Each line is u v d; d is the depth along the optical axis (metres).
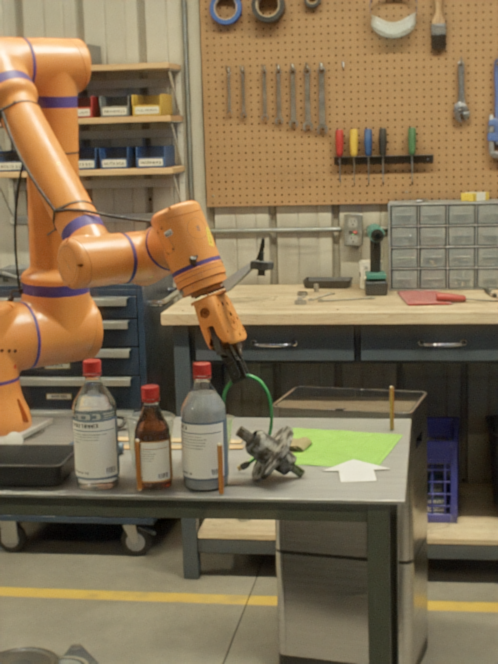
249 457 2.418
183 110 4.222
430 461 3.840
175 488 2.225
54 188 2.319
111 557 4.092
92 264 2.217
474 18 3.991
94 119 4.060
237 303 3.853
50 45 2.562
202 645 3.374
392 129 4.099
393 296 3.904
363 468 2.305
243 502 2.181
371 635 2.185
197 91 4.202
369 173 4.138
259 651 3.324
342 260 4.232
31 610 3.656
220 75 4.155
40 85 2.564
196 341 3.727
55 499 2.237
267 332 3.688
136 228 4.325
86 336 2.719
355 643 3.134
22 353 2.628
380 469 2.307
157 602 3.691
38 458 2.393
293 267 4.263
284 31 4.094
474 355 3.603
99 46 4.179
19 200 4.373
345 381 4.309
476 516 3.924
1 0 4.252
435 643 3.340
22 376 3.989
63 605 3.688
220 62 4.147
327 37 4.076
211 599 3.702
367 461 2.360
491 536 3.731
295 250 4.251
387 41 4.048
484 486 4.242
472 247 3.971
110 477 2.225
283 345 3.643
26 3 4.238
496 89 3.993
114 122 4.051
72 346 2.704
